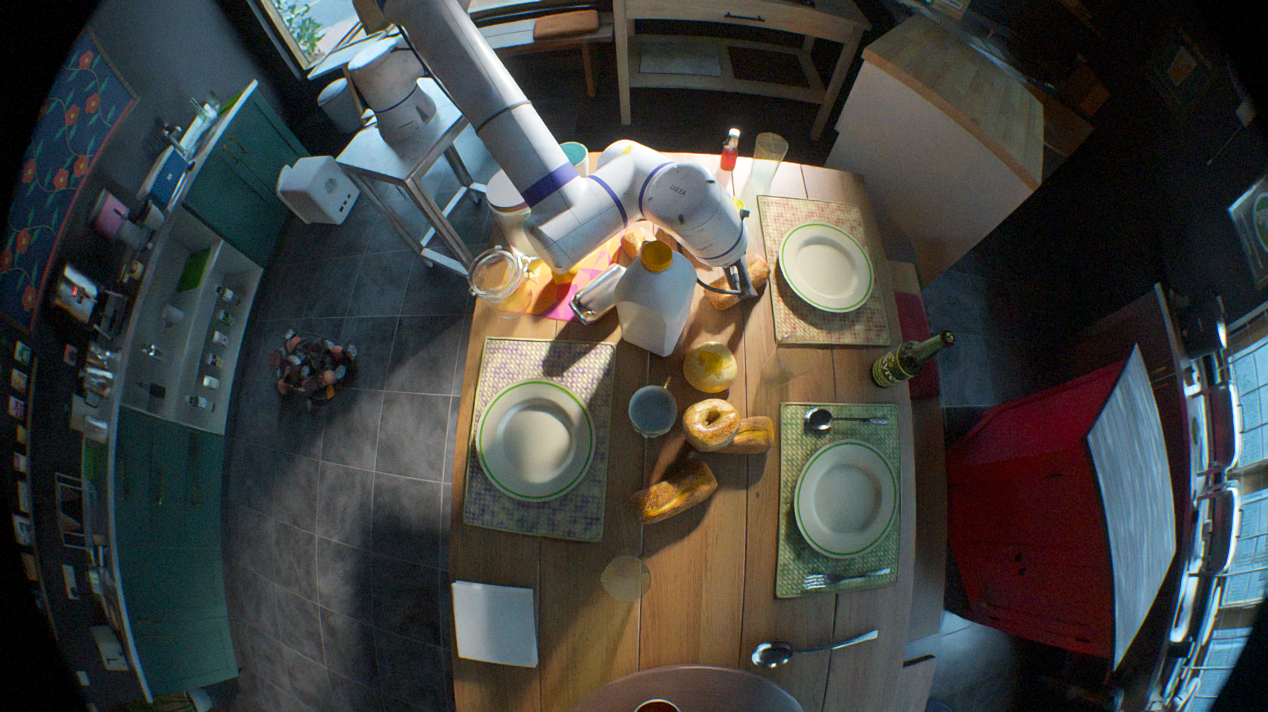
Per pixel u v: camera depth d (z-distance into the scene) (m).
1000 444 1.036
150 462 0.785
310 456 1.416
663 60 1.704
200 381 1.392
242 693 0.954
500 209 0.654
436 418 1.475
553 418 0.719
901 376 0.648
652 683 0.551
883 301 0.790
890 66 0.826
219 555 1.125
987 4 1.079
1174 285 0.797
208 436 1.201
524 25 1.640
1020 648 1.100
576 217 0.532
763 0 1.144
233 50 1.043
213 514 1.153
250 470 1.380
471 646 0.576
